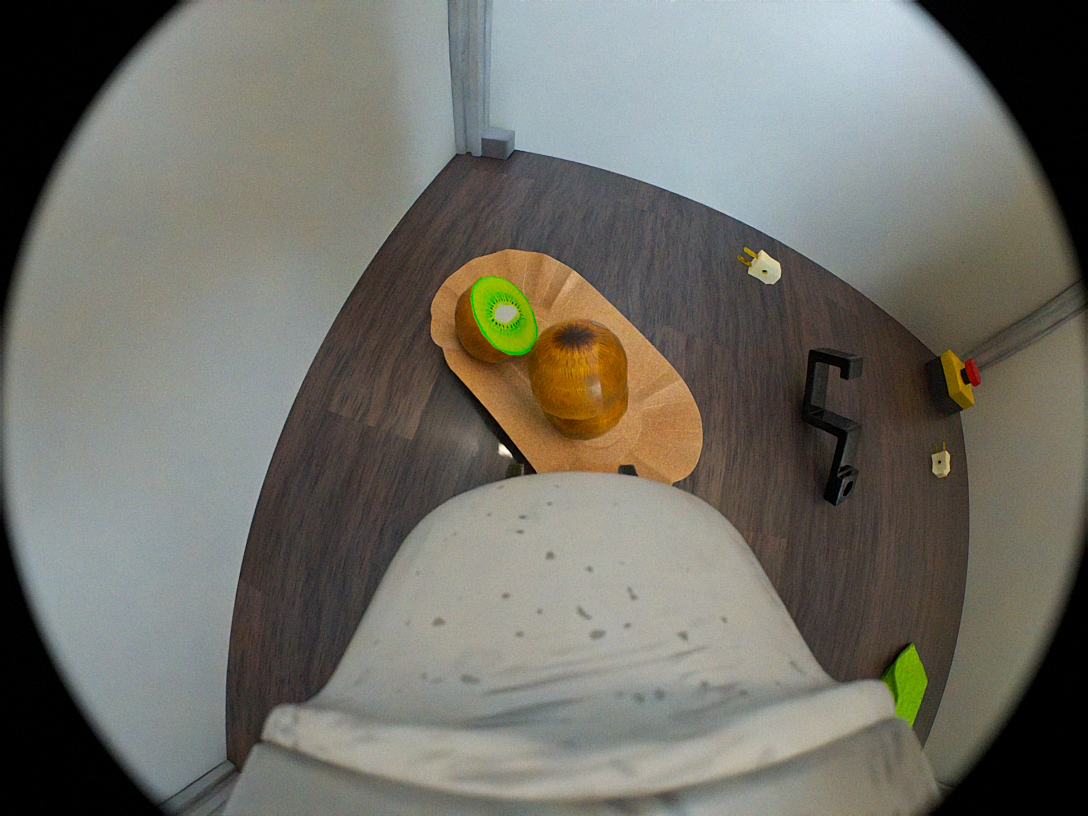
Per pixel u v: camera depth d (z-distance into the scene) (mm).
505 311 206
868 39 76
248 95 72
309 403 209
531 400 225
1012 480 175
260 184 112
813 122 178
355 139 162
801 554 210
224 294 120
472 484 206
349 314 233
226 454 148
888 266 266
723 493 220
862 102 131
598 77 218
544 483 57
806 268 315
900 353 304
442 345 208
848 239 270
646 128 258
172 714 70
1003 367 211
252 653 146
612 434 223
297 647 156
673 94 214
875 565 212
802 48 119
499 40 193
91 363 52
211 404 130
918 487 244
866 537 219
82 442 50
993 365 232
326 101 120
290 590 168
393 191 236
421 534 54
